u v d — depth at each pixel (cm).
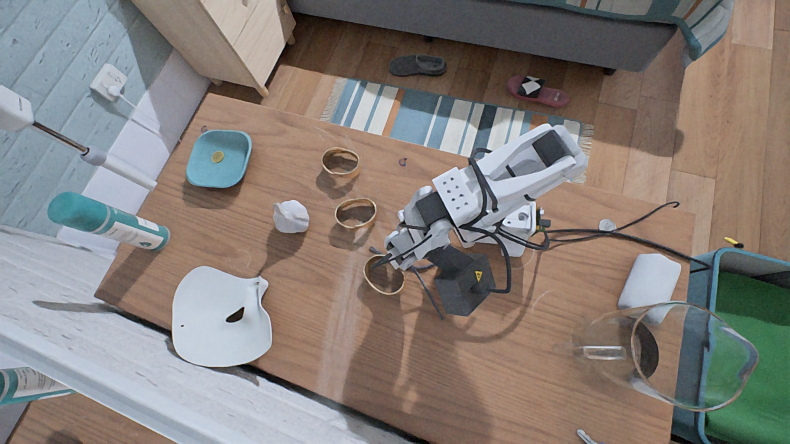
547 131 33.6
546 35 136.3
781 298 65.2
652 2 109.6
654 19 114.6
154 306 56.6
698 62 148.8
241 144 63.2
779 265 62.7
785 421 61.3
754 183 130.7
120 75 132.7
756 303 66.6
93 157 100.7
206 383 42.3
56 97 118.4
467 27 145.2
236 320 54.3
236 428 33.8
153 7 129.8
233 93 173.7
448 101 156.7
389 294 50.4
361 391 49.0
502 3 131.3
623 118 145.0
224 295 54.6
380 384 49.0
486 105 154.1
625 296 46.7
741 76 144.5
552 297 49.8
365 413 48.2
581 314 48.7
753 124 137.7
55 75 116.4
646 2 110.0
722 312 68.3
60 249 108.0
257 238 58.1
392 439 46.2
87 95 127.1
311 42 178.0
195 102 171.7
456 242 53.9
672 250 49.4
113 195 146.0
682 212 51.3
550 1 119.9
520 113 150.5
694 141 138.4
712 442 65.2
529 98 150.9
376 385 49.0
